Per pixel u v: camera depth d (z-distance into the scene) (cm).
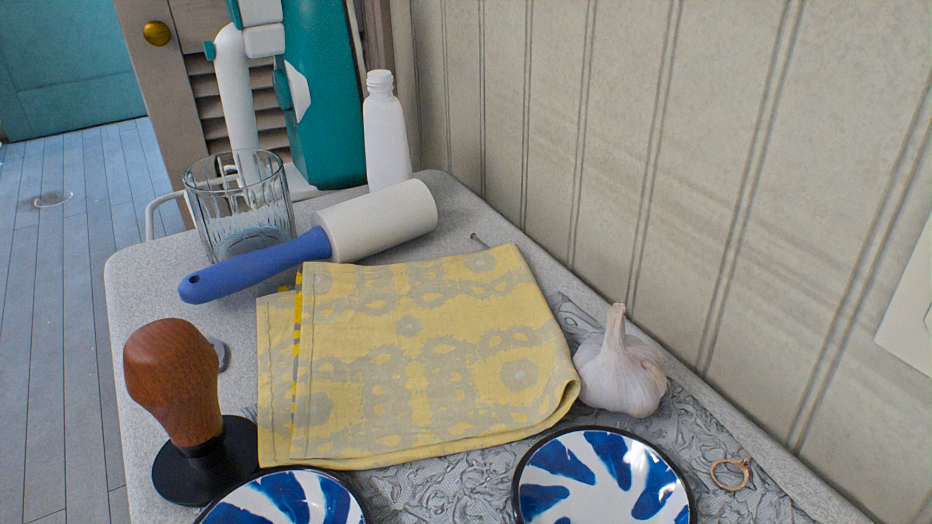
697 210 41.4
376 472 35.9
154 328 30.9
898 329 30.7
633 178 46.1
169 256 55.4
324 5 59.3
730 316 41.5
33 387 160.0
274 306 48.7
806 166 33.3
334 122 63.7
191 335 30.8
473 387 40.8
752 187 36.9
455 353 43.5
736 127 36.6
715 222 40.3
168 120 80.6
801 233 34.8
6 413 152.5
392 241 53.8
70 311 186.7
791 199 34.7
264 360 43.6
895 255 30.3
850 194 31.5
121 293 50.8
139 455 37.1
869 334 32.8
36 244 219.2
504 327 45.8
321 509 33.6
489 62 59.5
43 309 187.6
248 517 33.2
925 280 28.8
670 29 38.8
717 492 34.4
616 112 45.6
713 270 41.7
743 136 36.3
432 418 38.7
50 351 171.7
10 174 268.1
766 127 34.8
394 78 81.7
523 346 44.0
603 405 37.8
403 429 37.9
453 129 71.0
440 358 43.1
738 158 37.1
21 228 228.8
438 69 69.8
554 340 42.5
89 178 263.1
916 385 31.3
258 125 86.6
